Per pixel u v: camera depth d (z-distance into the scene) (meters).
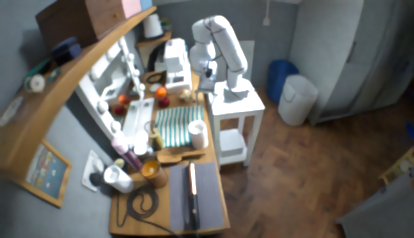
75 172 0.391
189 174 0.605
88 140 0.500
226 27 0.536
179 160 0.661
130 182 0.585
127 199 0.561
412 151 0.641
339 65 1.116
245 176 1.376
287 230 0.989
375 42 0.911
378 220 0.500
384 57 1.010
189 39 1.652
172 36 1.592
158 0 1.210
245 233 1.024
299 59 1.737
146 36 1.106
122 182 0.530
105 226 0.454
